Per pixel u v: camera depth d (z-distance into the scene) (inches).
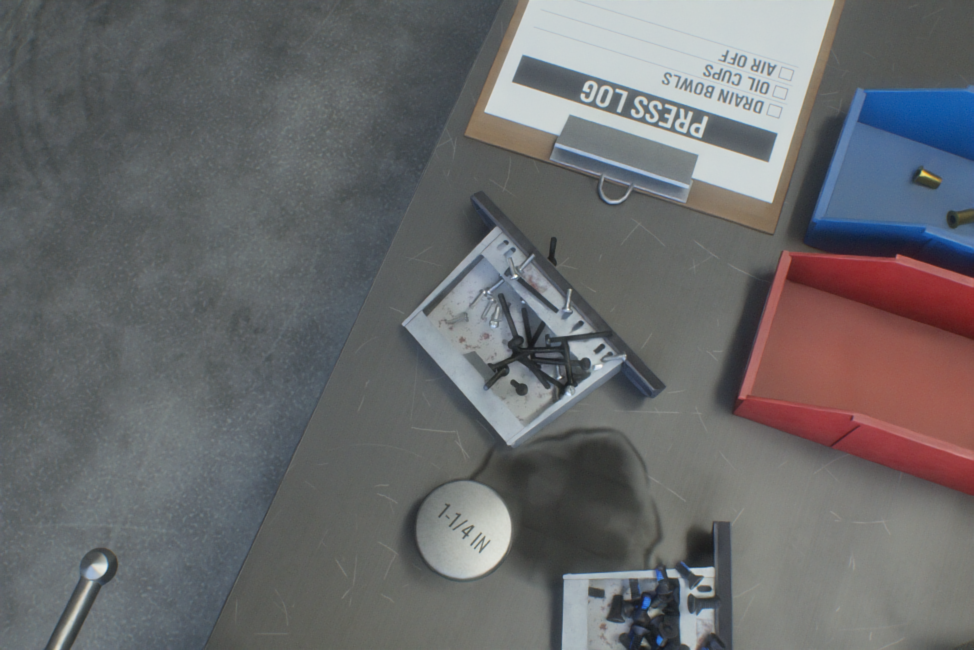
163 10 72.87
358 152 69.51
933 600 26.24
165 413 64.44
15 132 70.21
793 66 30.51
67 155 69.67
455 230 29.30
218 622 26.26
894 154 29.67
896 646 25.92
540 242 29.17
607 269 28.92
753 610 26.21
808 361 27.92
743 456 27.35
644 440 27.50
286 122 70.22
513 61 30.66
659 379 26.72
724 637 24.63
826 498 27.01
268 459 63.53
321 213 68.25
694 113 30.10
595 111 30.15
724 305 28.57
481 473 27.29
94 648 60.41
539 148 29.88
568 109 30.18
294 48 71.87
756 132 29.90
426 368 28.14
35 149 69.82
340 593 26.44
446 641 26.07
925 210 29.16
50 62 71.75
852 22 31.13
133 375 65.17
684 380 27.97
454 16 72.48
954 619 26.10
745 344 28.24
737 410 27.25
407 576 26.54
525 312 27.94
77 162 69.51
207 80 71.22
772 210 29.24
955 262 26.94
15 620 60.91
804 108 30.17
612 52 30.71
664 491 27.11
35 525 62.51
